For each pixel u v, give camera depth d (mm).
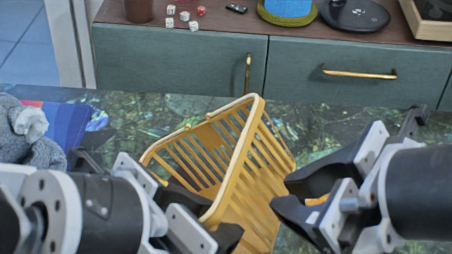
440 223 279
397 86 1193
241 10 1209
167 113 1008
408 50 1130
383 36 1164
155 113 1007
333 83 1198
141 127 973
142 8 1128
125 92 1053
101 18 1164
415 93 1203
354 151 345
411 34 1177
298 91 1219
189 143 946
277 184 427
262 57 1164
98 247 265
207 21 1177
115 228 272
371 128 355
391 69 1164
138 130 966
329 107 1048
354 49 1137
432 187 279
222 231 340
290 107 1042
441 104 1219
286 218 354
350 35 1160
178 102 1037
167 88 1237
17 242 241
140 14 1136
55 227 256
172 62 1188
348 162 339
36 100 1019
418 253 783
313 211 335
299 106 1046
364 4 1234
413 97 1210
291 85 1209
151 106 1023
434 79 1175
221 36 1136
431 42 1154
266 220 445
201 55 1171
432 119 1035
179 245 297
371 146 345
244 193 502
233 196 513
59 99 1025
